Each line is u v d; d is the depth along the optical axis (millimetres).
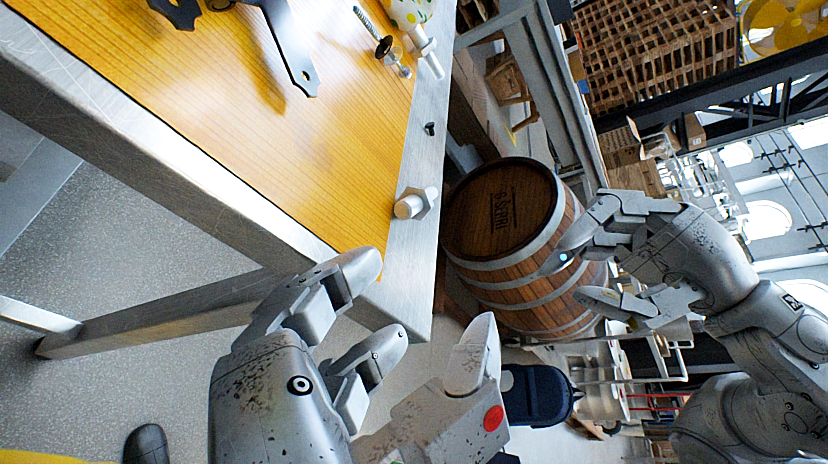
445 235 1809
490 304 1789
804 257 14009
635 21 7058
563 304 1704
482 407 132
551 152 6656
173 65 177
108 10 158
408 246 318
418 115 402
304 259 220
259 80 220
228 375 132
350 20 327
